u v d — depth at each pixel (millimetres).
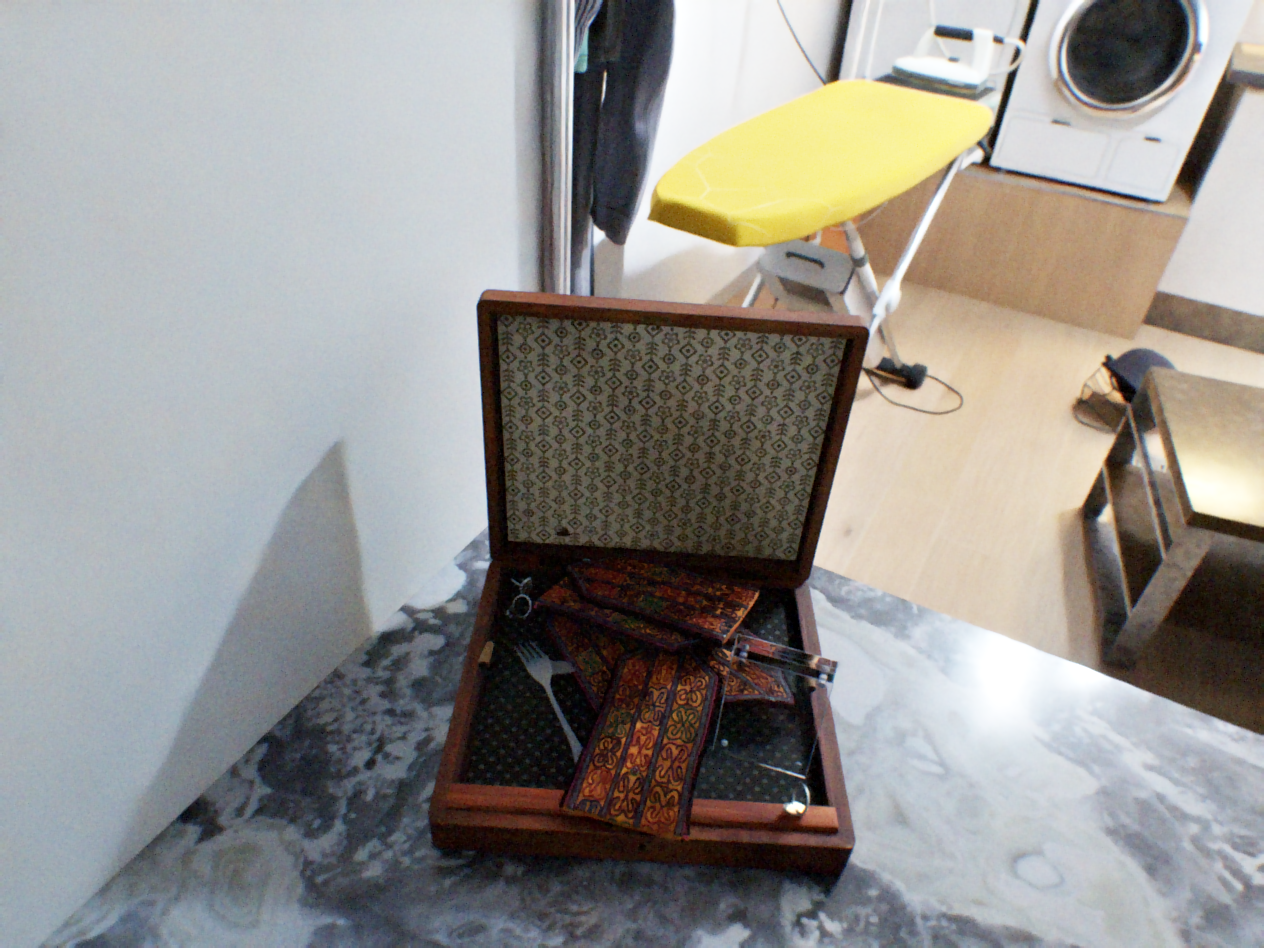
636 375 724
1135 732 765
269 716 706
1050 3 2826
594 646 747
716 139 1815
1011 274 3268
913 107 2150
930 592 2045
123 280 468
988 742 746
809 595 820
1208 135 3347
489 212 744
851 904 626
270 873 618
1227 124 2896
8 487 449
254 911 596
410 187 645
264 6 488
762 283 2290
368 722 724
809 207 1532
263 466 606
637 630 717
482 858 636
